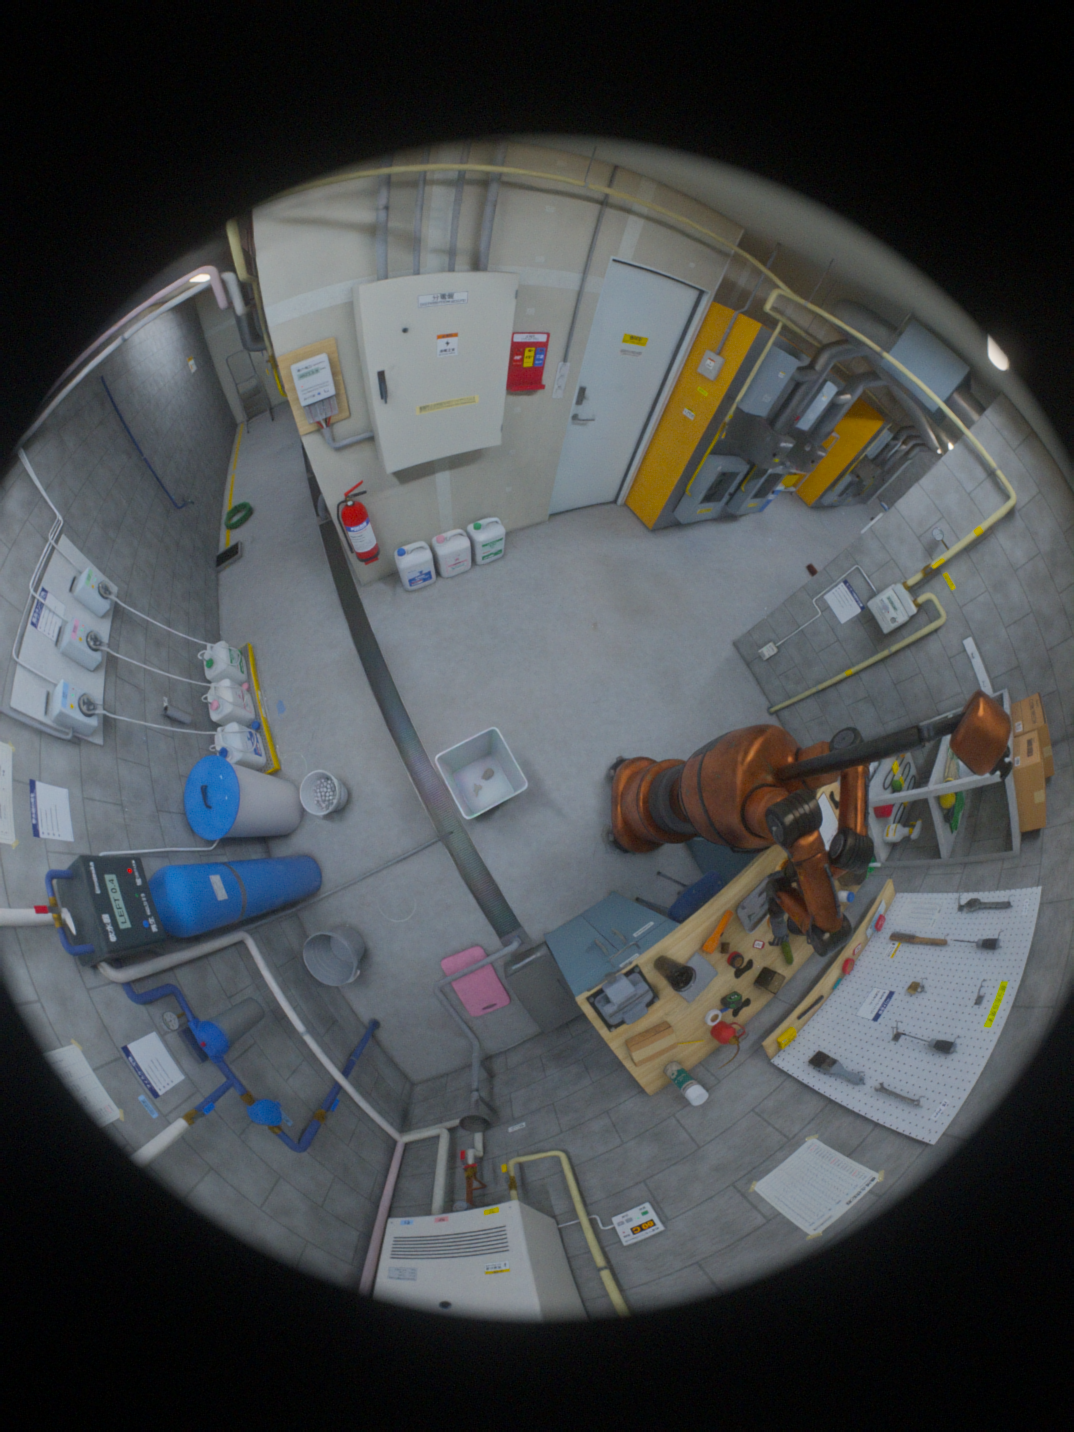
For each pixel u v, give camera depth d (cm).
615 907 150.3
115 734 68.3
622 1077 93.2
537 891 173.7
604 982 91.0
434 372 89.7
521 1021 150.5
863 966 71.0
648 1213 24.8
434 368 87.8
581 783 193.4
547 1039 141.2
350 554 177.9
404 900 162.0
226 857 116.1
